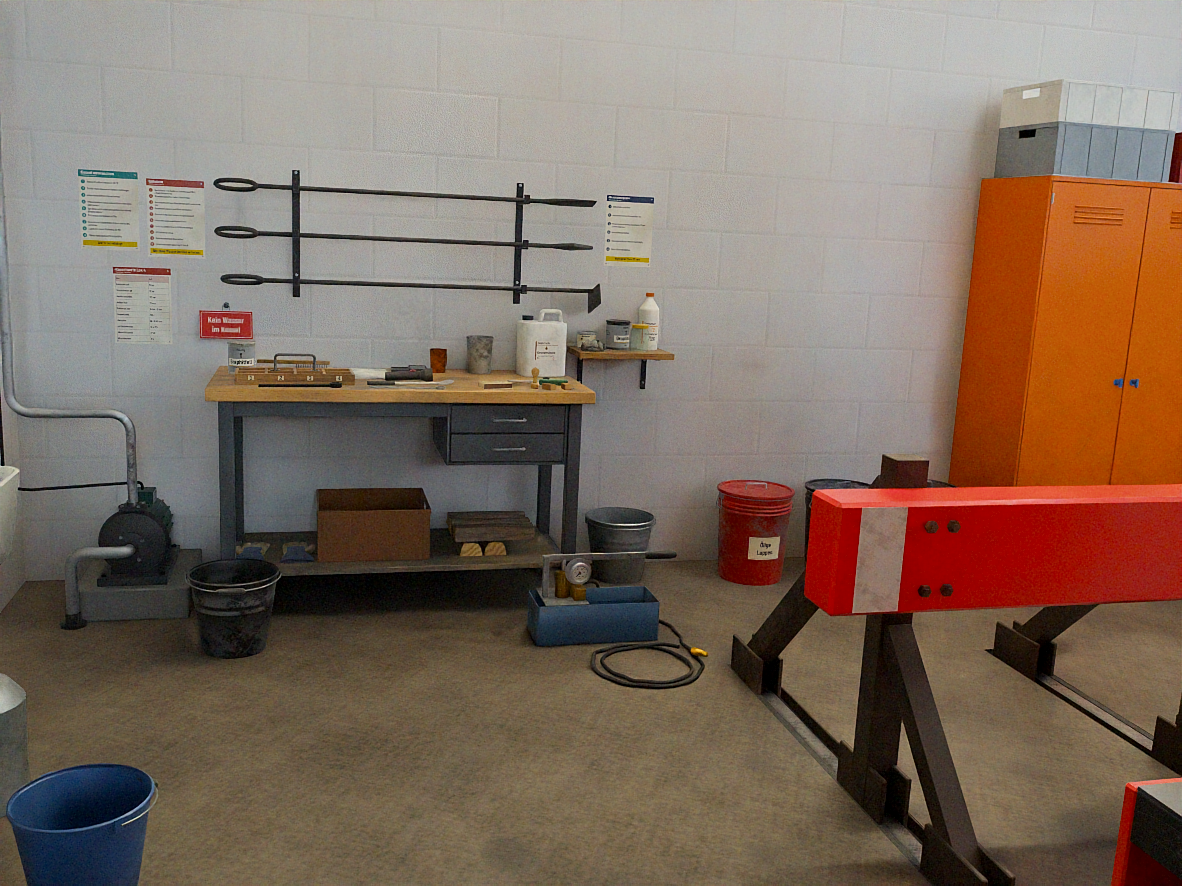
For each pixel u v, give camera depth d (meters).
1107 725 3.518
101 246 4.180
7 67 3.989
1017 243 4.760
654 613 4.002
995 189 4.913
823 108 4.786
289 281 4.274
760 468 5.047
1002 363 4.865
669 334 4.812
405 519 4.160
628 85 4.557
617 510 4.849
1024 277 4.713
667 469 4.934
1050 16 4.966
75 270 4.176
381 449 4.598
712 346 4.873
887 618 2.803
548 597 3.976
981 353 5.017
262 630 3.725
